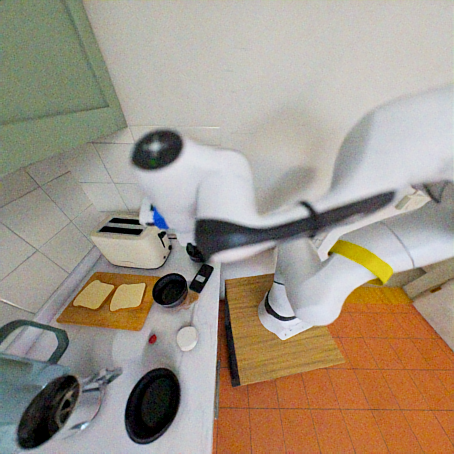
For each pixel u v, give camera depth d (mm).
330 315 312
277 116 490
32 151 258
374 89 445
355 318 1397
